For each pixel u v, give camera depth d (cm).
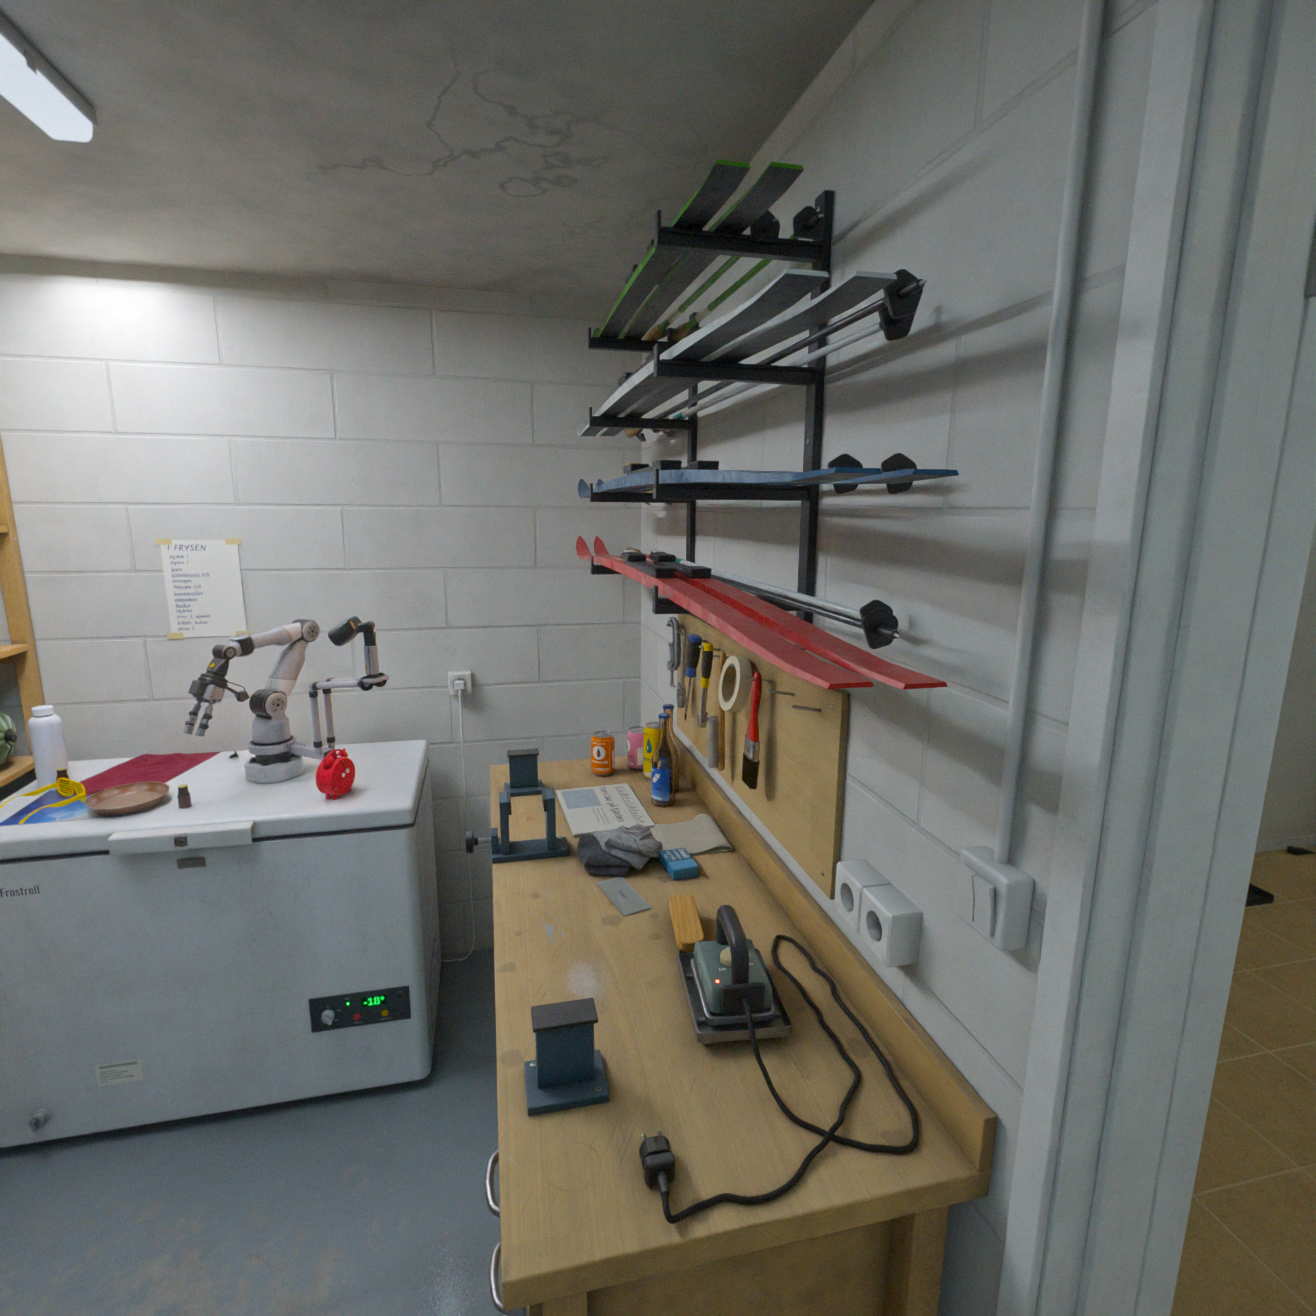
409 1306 149.4
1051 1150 72.0
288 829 181.6
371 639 182.7
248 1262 157.9
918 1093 92.4
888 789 100.9
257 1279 154.4
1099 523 63.1
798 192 121.4
